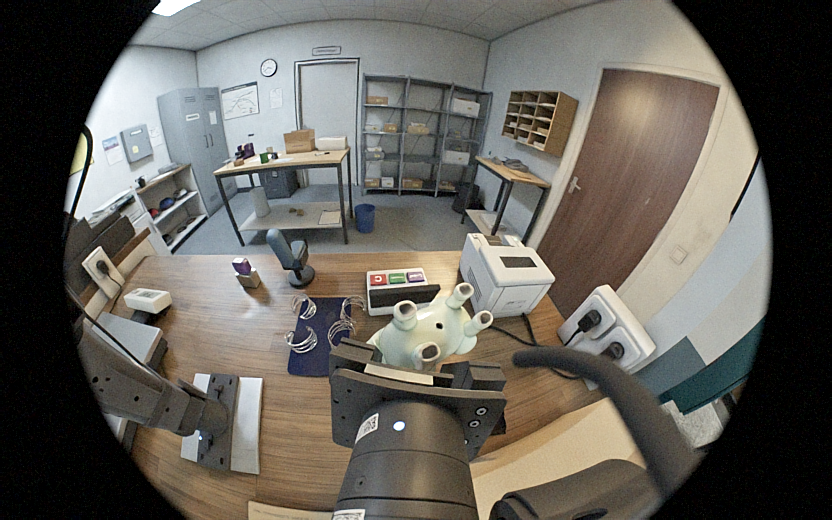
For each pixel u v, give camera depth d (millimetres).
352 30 1765
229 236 1874
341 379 91
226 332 342
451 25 1777
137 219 889
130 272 341
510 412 300
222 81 1650
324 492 163
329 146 1722
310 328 404
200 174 1826
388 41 1961
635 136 757
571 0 640
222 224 2049
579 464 126
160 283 369
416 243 2157
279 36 1545
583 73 970
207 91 1496
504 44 1789
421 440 65
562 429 188
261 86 1939
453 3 1232
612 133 923
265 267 530
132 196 778
